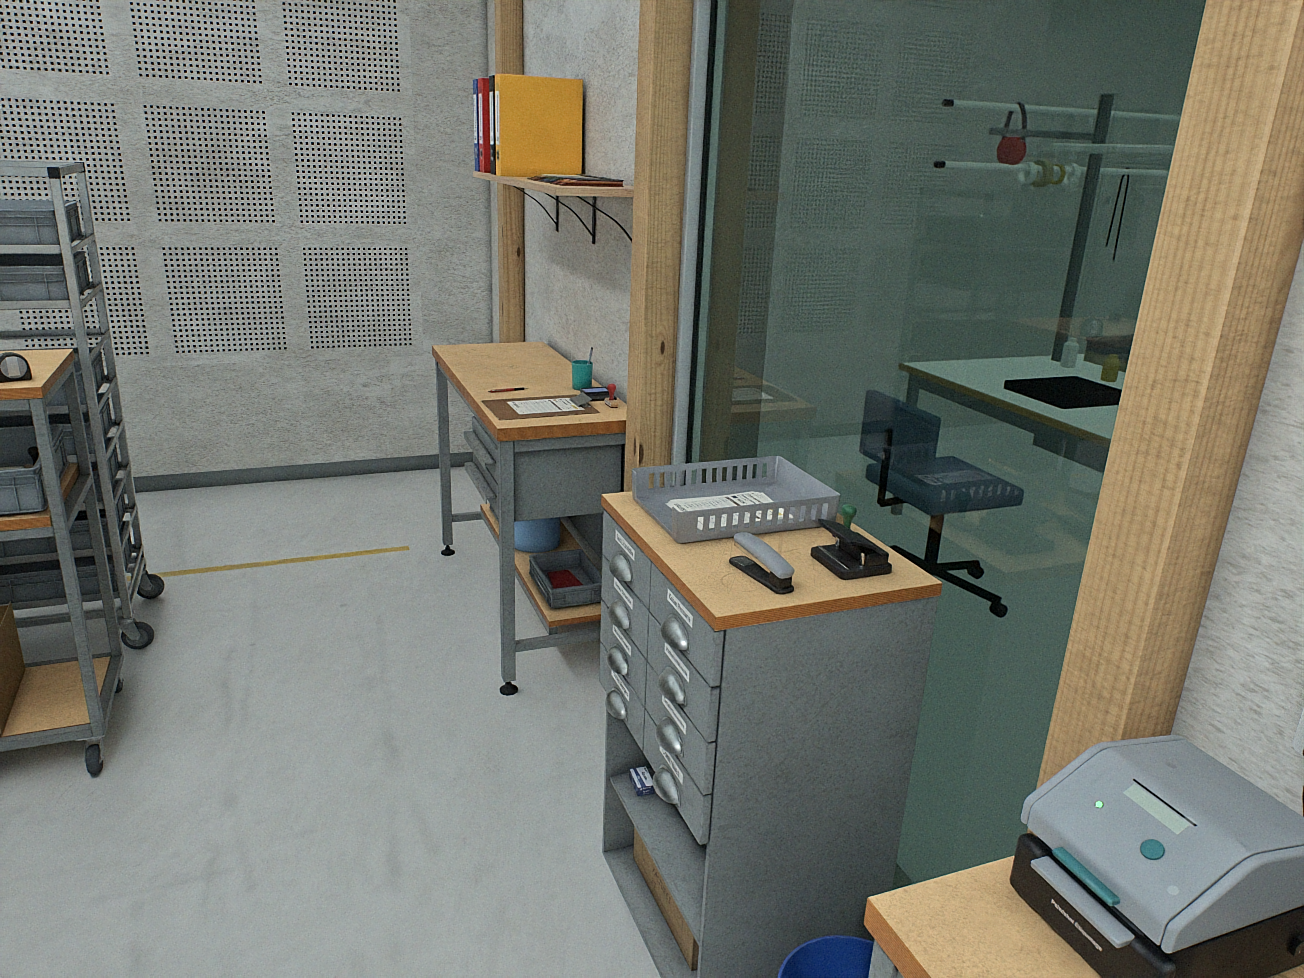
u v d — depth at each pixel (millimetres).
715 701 1533
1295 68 935
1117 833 964
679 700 1627
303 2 4155
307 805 2504
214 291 4407
